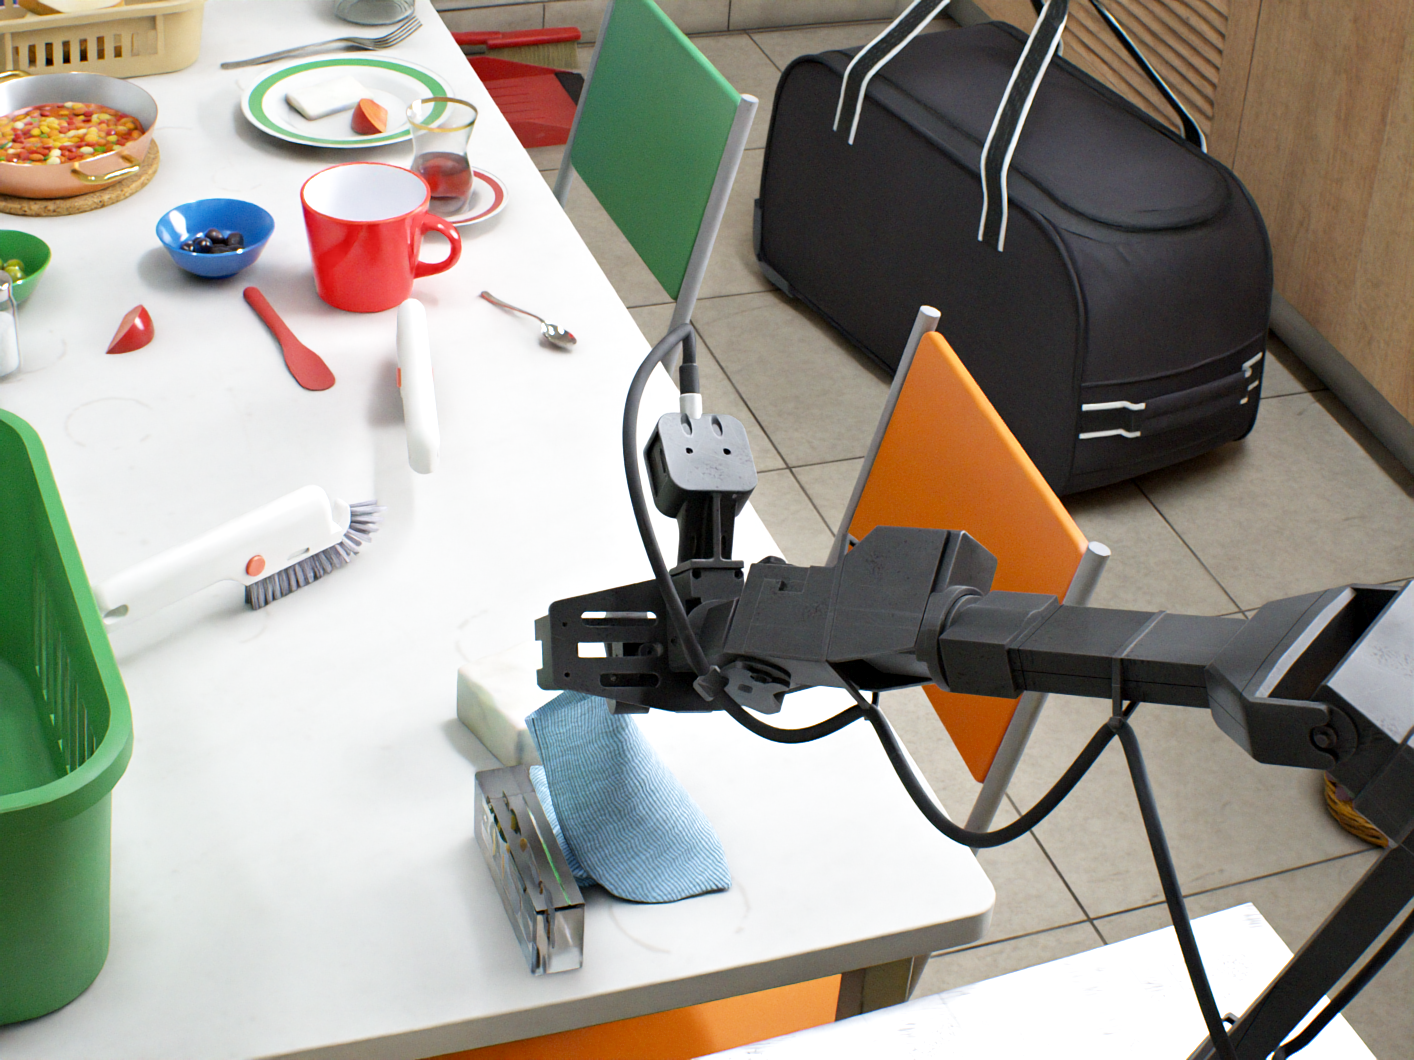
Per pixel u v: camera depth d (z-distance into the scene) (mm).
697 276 2165
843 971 1384
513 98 3952
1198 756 2708
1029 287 2965
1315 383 3393
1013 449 1683
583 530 1681
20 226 1983
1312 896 2525
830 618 1108
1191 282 2934
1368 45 3045
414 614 1592
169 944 1330
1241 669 963
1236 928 1460
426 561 1640
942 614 1070
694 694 1240
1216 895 2521
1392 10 2982
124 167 2022
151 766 1451
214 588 1600
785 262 3438
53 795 1171
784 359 3345
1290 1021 1034
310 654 1551
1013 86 2993
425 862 1402
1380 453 3254
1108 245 2899
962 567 1092
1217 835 2599
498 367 1846
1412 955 2455
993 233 2995
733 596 1220
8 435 1438
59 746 1408
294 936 1344
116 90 2115
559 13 4103
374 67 2231
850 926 1382
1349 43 3085
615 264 3530
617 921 1373
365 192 1930
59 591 1346
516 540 1667
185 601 1586
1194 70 3483
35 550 1417
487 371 1840
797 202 3368
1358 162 3110
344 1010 1300
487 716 1475
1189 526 3080
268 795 1438
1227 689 958
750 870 1415
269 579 1586
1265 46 3278
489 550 1655
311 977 1319
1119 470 3041
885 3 4306
